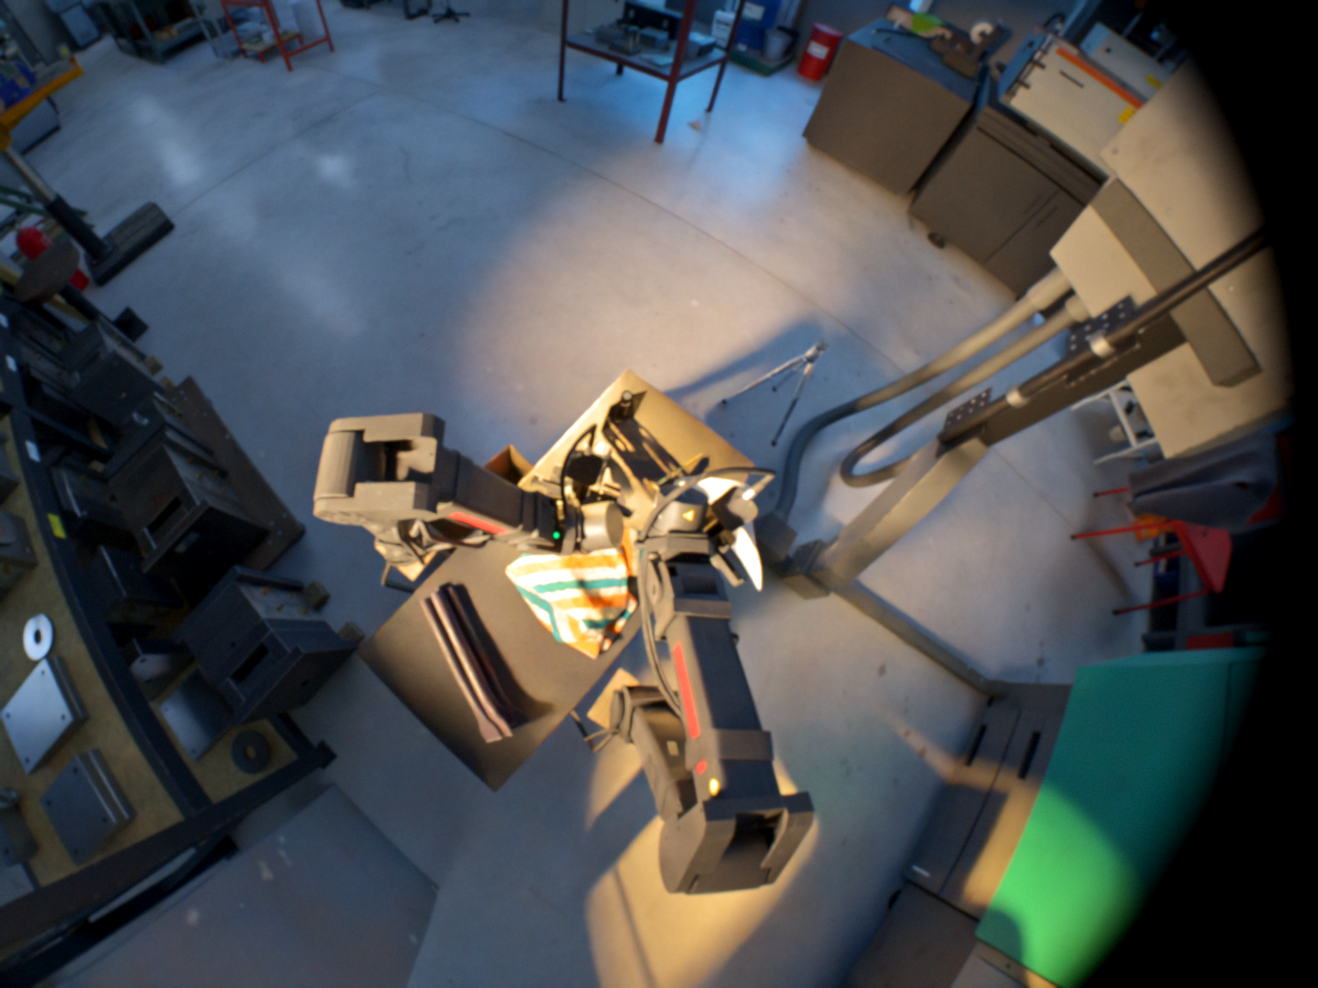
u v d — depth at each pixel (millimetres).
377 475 375
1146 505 870
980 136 1382
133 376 1355
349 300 1728
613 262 1786
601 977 798
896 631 1130
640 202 1959
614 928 861
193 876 753
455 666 632
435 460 357
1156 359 388
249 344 1656
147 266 1912
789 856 226
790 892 863
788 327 1648
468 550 728
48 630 664
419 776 1053
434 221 1914
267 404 1537
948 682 1069
